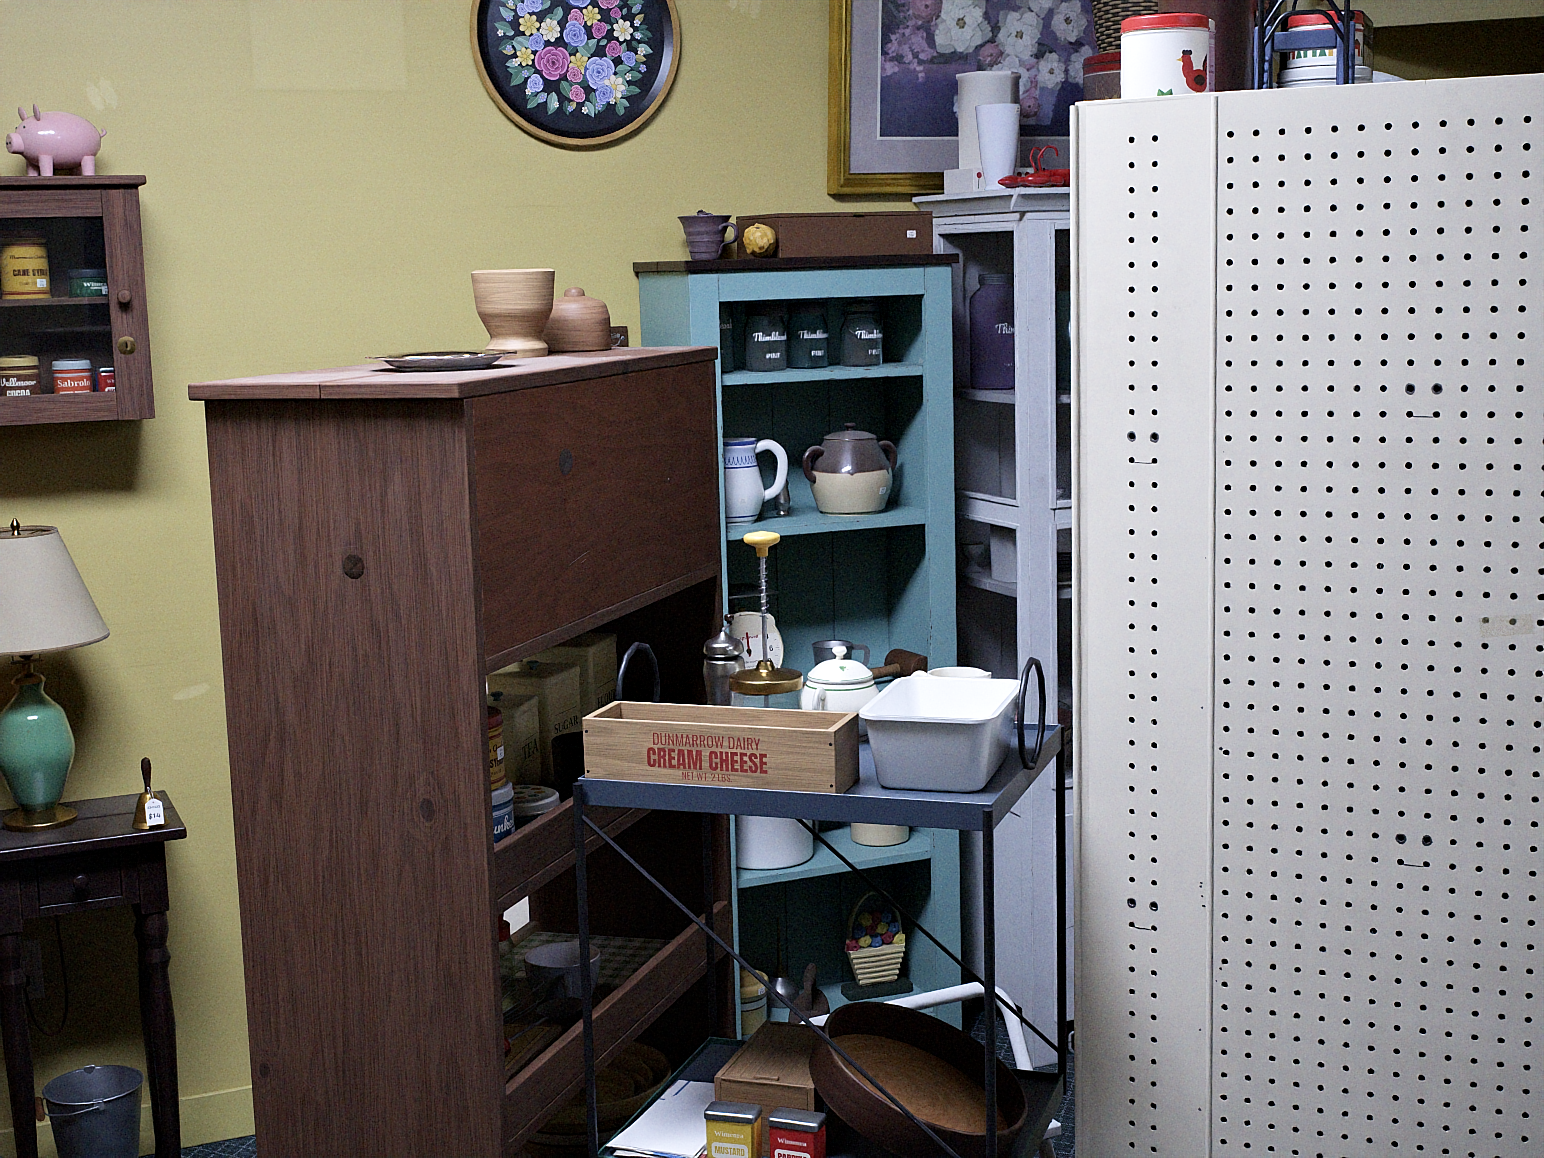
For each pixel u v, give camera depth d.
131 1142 3.639
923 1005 2.934
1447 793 2.048
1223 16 2.378
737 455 4.000
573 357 2.601
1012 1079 2.368
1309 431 2.049
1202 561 2.114
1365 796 2.082
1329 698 2.081
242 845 2.309
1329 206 2.008
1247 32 2.395
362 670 2.222
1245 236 2.045
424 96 3.869
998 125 4.025
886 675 4.167
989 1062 2.121
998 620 4.208
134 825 3.541
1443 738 2.042
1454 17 4.490
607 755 2.232
